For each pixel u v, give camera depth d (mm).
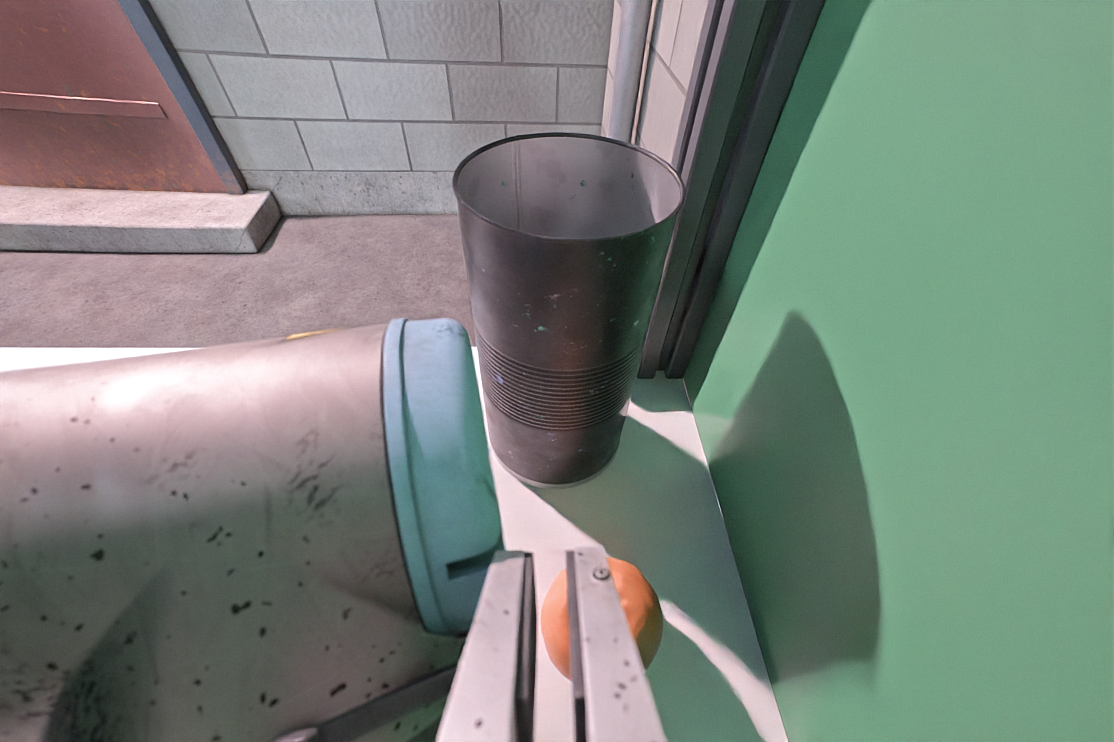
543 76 1669
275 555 87
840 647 190
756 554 261
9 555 80
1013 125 123
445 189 1972
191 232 1728
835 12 192
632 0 1016
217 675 81
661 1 1025
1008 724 126
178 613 82
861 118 176
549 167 245
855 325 179
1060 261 112
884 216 164
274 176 1880
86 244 1744
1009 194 123
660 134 1056
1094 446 106
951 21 141
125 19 1466
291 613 86
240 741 79
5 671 80
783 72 216
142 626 82
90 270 1701
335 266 1778
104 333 1491
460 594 99
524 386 239
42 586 80
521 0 1500
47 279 1656
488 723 61
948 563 141
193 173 1819
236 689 81
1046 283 114
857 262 178
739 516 282
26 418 90
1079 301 108
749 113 234
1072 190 110
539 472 303
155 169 1801
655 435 351
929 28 148
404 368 103
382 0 1479
